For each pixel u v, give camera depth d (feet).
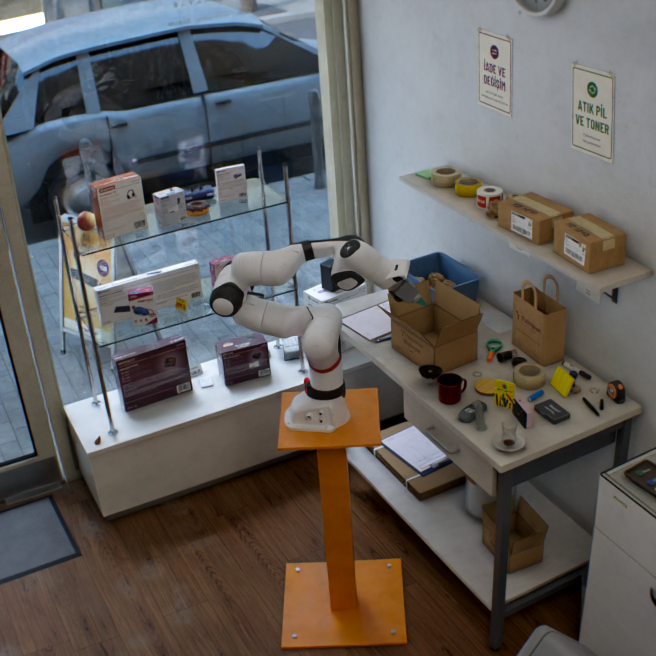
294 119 26.110
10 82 22.991
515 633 11.728
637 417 10.918
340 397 10.753
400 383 11.577
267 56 25.425
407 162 14.085
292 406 10.882
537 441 10.295
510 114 11.507
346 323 12.813
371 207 15.517
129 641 12.015
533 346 11.655
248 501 14.411
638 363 10.654
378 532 13.617
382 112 14.319
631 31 9.254
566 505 12.759
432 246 14.126
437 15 12.270
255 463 14.847
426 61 12.837
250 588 12.782
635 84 9.443
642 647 9.348
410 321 12.210
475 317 11.366
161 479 14.155
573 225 10.239
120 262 17.791
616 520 9.245
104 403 14.446
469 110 12.275
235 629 12.131
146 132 24.331
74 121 23.382
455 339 11.493
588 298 11.170
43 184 23.786
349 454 14.126
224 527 13.919
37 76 22.998
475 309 11.585
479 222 11.406
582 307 11.321
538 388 11.168
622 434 10.881
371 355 12.100
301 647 11.767
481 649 11.547
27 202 23.778
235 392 14.494
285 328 10.356
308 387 10.768
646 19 9.013
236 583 12.882
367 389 11.458
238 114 25.306
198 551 13.490
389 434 14.247
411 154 13.916
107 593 12.814
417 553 13.176
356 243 9.589
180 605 12.560
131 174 12.666
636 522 8.954
